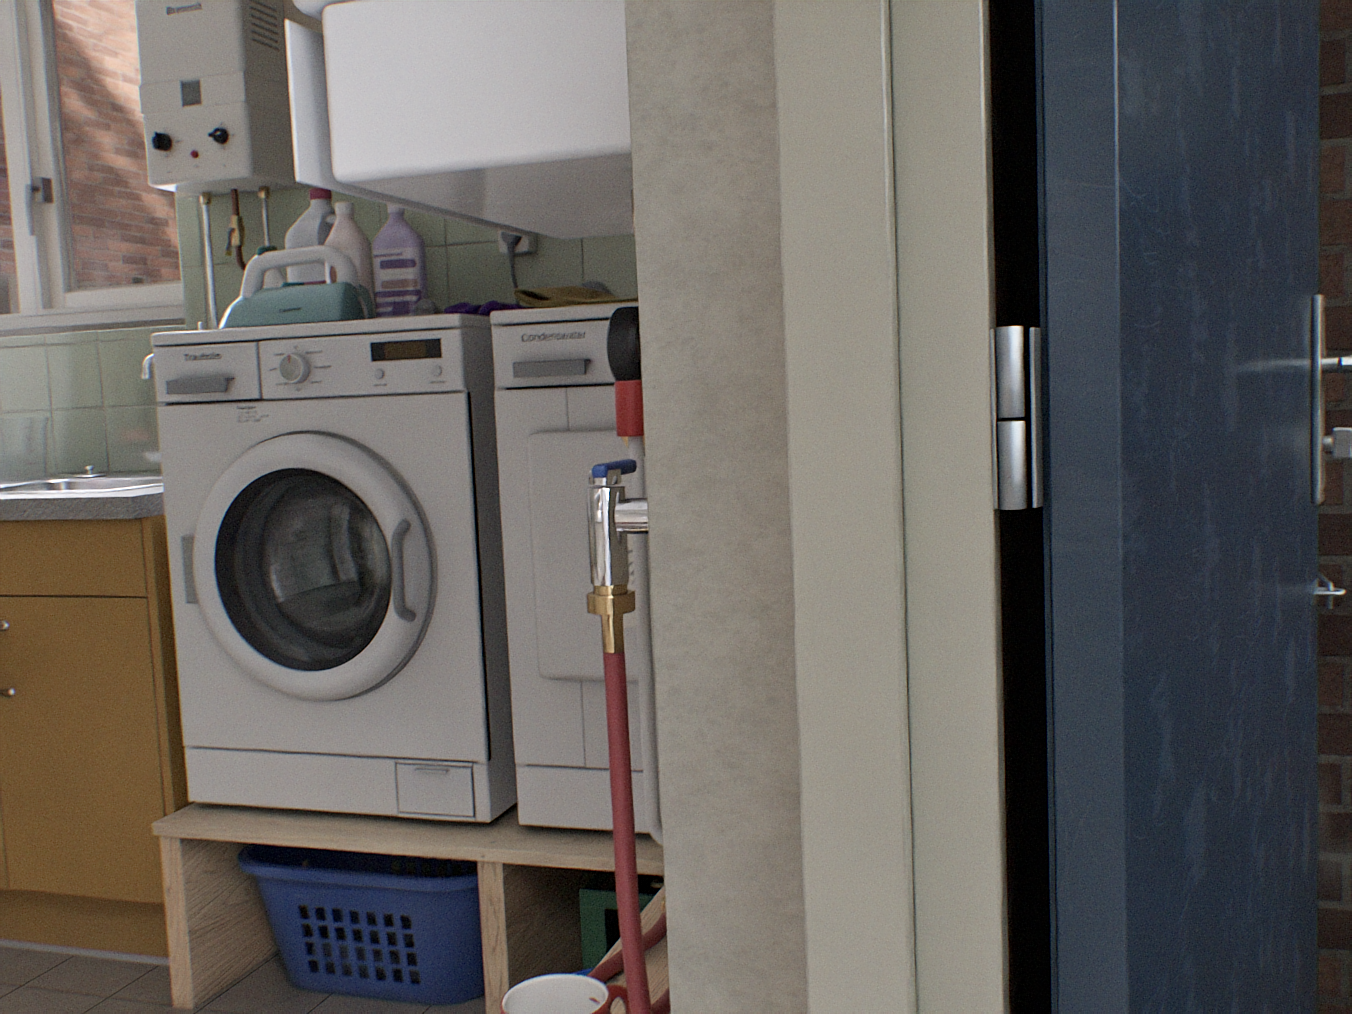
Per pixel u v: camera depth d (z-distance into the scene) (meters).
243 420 2.165
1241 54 0.929
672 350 0.730
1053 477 0.641
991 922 0.656
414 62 0.934
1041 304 0.638
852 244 0.626
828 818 0.659
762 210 0.706
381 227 2.721
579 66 0.897
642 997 0.847
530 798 2.075
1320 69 1.509
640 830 2.021
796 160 0.631
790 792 0.735
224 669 2.228
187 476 2.212
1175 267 0.731
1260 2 1.009
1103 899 0.649
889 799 0.649
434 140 0.936
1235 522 0.930
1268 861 1.110
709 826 0.752
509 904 2.058
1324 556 1.560
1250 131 0.971
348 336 2.086
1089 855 0.650
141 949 2.452
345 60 0.951
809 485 0.645
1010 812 0.738
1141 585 0.664
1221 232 0.864
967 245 0.626
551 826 2.116
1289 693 1.228
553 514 1.964
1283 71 1.136
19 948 2.540
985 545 0.638
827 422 0.639
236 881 2.366
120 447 2.980
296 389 2.123
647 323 0.733
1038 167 0.633
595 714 2.023
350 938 2.237
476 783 2.102
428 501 2.075
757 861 0.745
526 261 2.627
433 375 2.045
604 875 2.192
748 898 0.749
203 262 2.864
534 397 2.000
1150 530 0.681
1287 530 1.200
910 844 0.662
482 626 2.083
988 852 0.653
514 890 2.077
